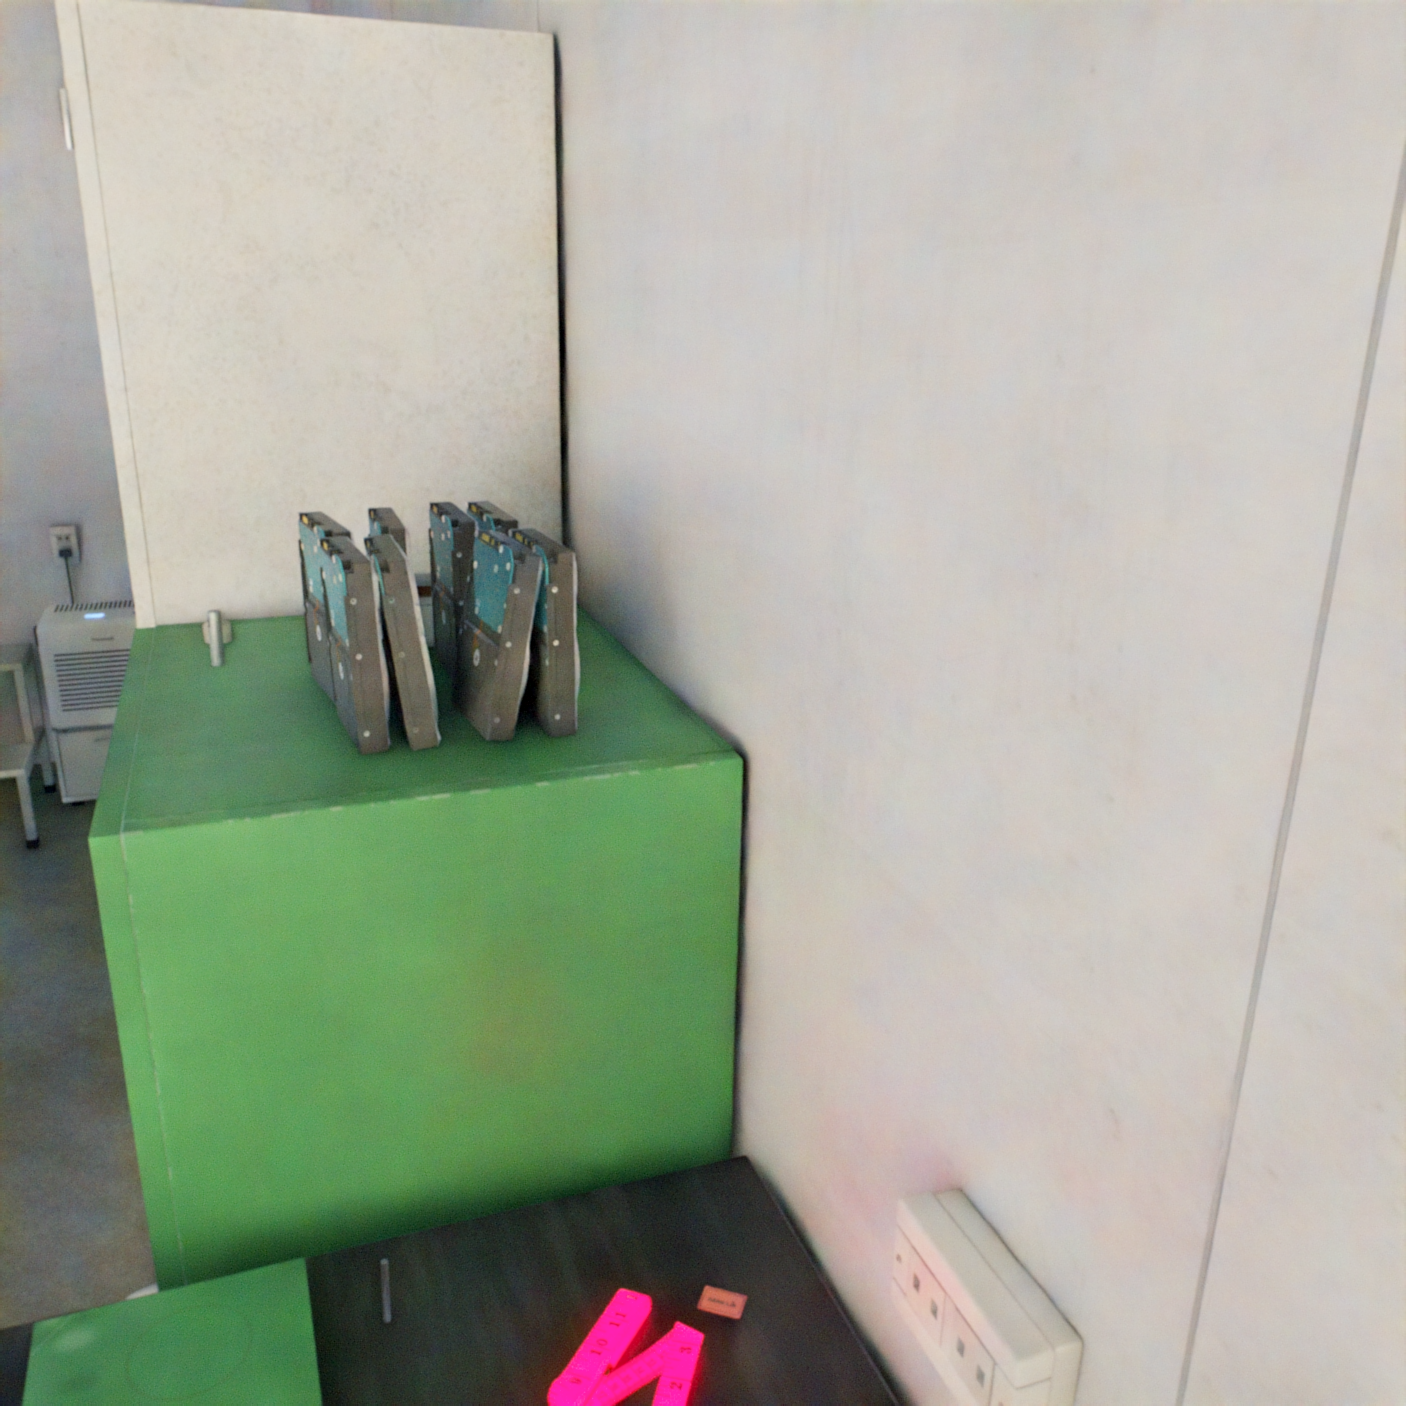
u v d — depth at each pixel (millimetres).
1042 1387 608
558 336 1342
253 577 1309
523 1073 961
